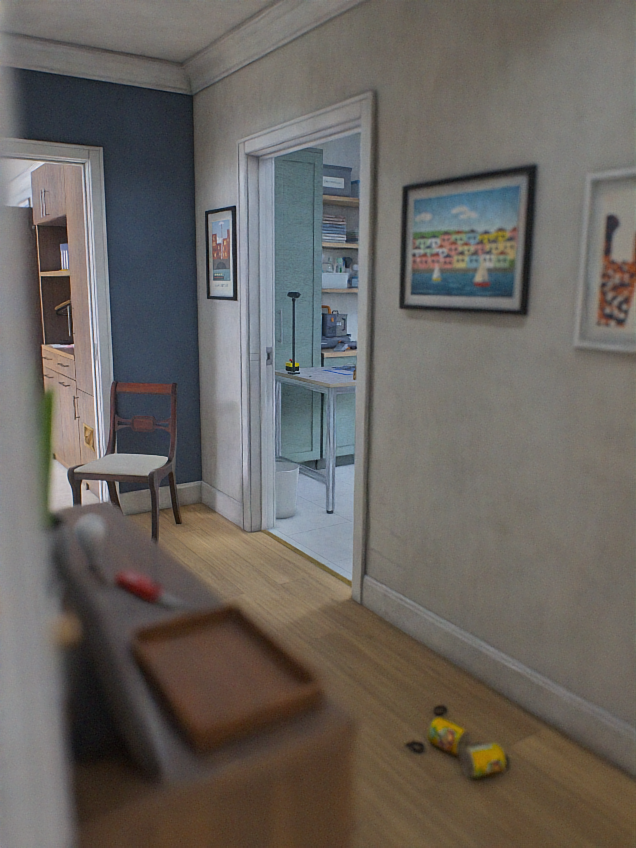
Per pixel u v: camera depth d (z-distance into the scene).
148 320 4.051
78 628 0.847
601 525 1.988
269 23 3.084
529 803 1.857
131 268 3.941
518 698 2.309
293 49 3.048
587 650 2.073
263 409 3.793
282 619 2.892
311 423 5.057
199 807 0.822
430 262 2.455
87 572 1.414
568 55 1.909
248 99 3.427
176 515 3.975
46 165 4.595
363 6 2.619
